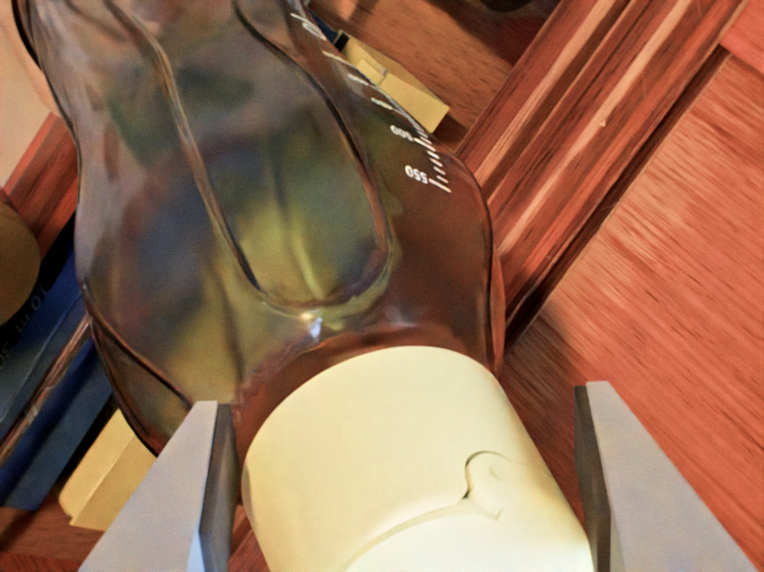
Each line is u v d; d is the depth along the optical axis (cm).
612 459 22.6
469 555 22.6
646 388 55.6
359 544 22.3
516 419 24.9
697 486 53.4
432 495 22.3
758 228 54.2
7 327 81.5
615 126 55.2
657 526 21.2
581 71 55.6
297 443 24.0
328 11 82.8
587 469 23.0
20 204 75.6
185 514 22.1
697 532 21.0
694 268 55.5
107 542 21.6
